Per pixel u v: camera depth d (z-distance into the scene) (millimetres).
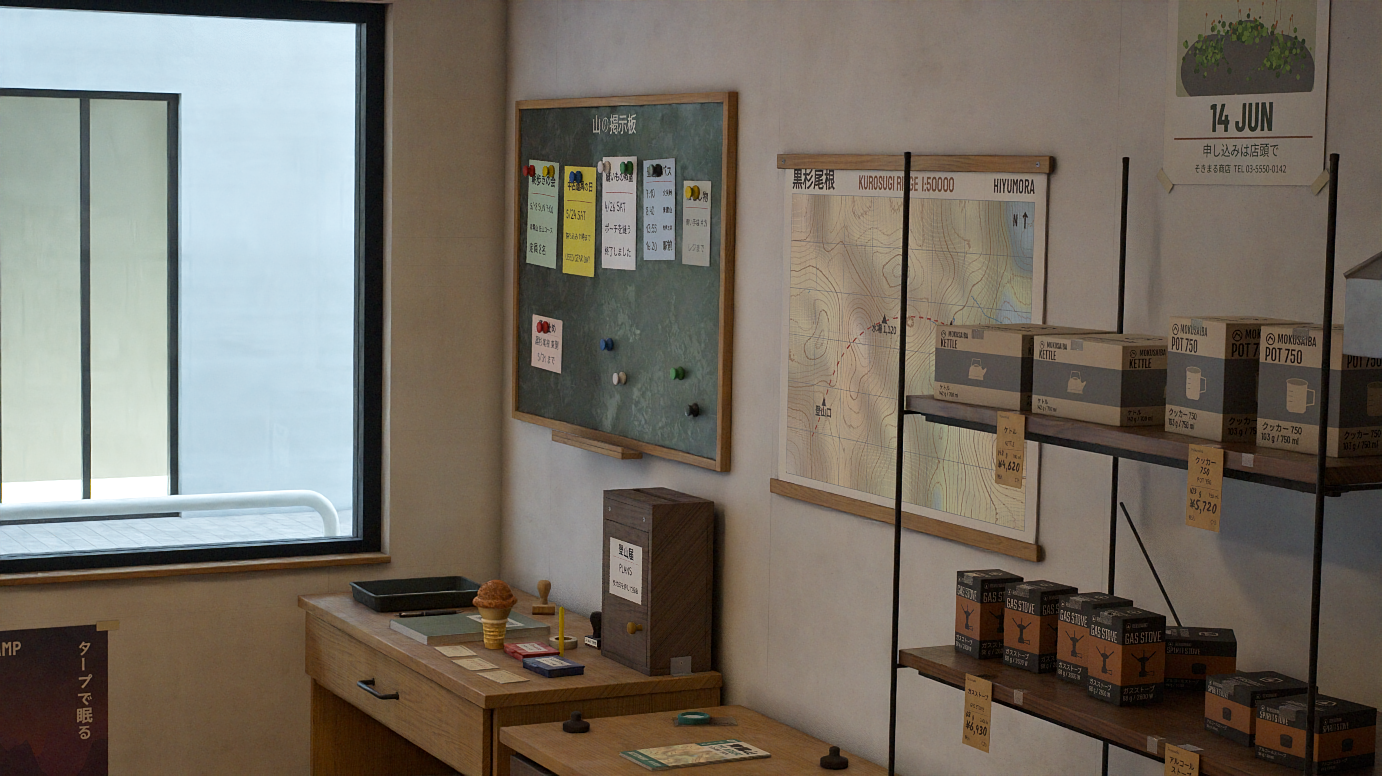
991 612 2957
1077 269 3263
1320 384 2408
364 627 4544
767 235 4036
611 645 4285
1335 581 2826
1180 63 3055
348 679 4625
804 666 3959
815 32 3877
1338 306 2811
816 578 3916
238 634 4867
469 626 4489
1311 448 2420
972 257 3481
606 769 3666
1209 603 3032
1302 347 2426
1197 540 3050
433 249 4986
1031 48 3347
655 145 4374
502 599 4344
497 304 5062
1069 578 3297
